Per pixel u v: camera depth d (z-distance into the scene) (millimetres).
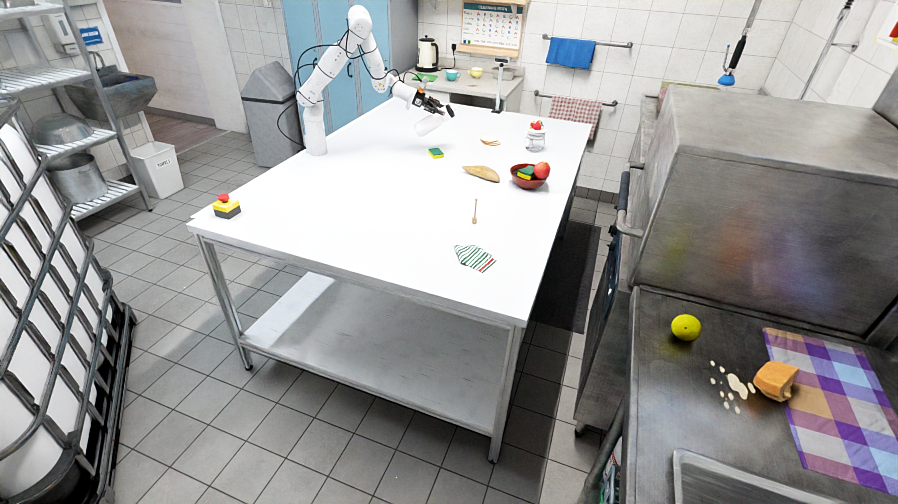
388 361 1909
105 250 2869
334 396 2025
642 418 982
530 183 1902
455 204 1823
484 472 1760
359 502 1651
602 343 1534
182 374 2096
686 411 1001
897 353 1169
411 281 1407
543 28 3102
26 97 2793
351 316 2126
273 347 1951
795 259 1174
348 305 2188
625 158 3385
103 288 2078
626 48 2988
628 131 3271
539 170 1867
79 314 1755
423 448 1834
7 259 1394
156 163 3287
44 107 2895
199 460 1761
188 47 4296
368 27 1790
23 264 1434
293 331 2033
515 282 1421
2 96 1692
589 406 1731
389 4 2938
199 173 3811
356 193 1871
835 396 1047
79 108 3070
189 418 1910
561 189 1965
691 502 836
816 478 884
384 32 3053
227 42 4095
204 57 4236
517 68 3295
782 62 2601
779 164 1067
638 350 1131
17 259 1416
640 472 882
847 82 1818
